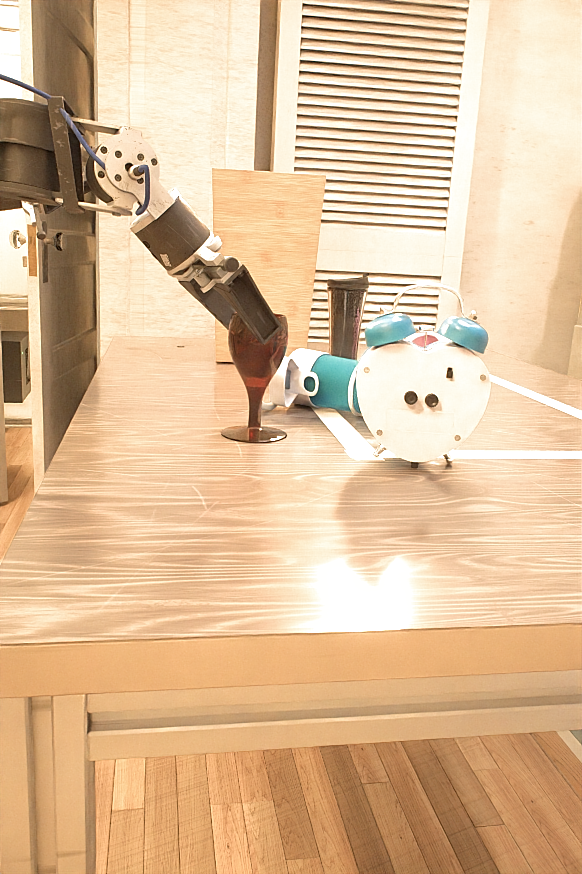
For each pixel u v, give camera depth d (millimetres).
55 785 391
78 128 645
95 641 364
